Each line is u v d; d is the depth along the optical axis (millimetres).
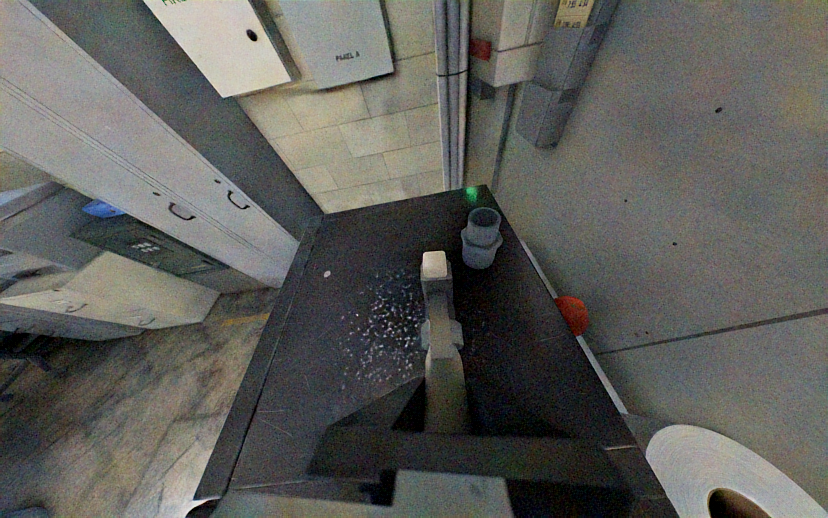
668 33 213
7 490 1042
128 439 1106
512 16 347
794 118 152
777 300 174
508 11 342
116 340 1557
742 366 202
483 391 91
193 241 1086
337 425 53
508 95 533
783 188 162
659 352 280
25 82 533
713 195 201
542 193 487
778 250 169
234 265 1306
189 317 1468
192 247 1189
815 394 164
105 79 544
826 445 163
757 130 169
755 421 200
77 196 1093
